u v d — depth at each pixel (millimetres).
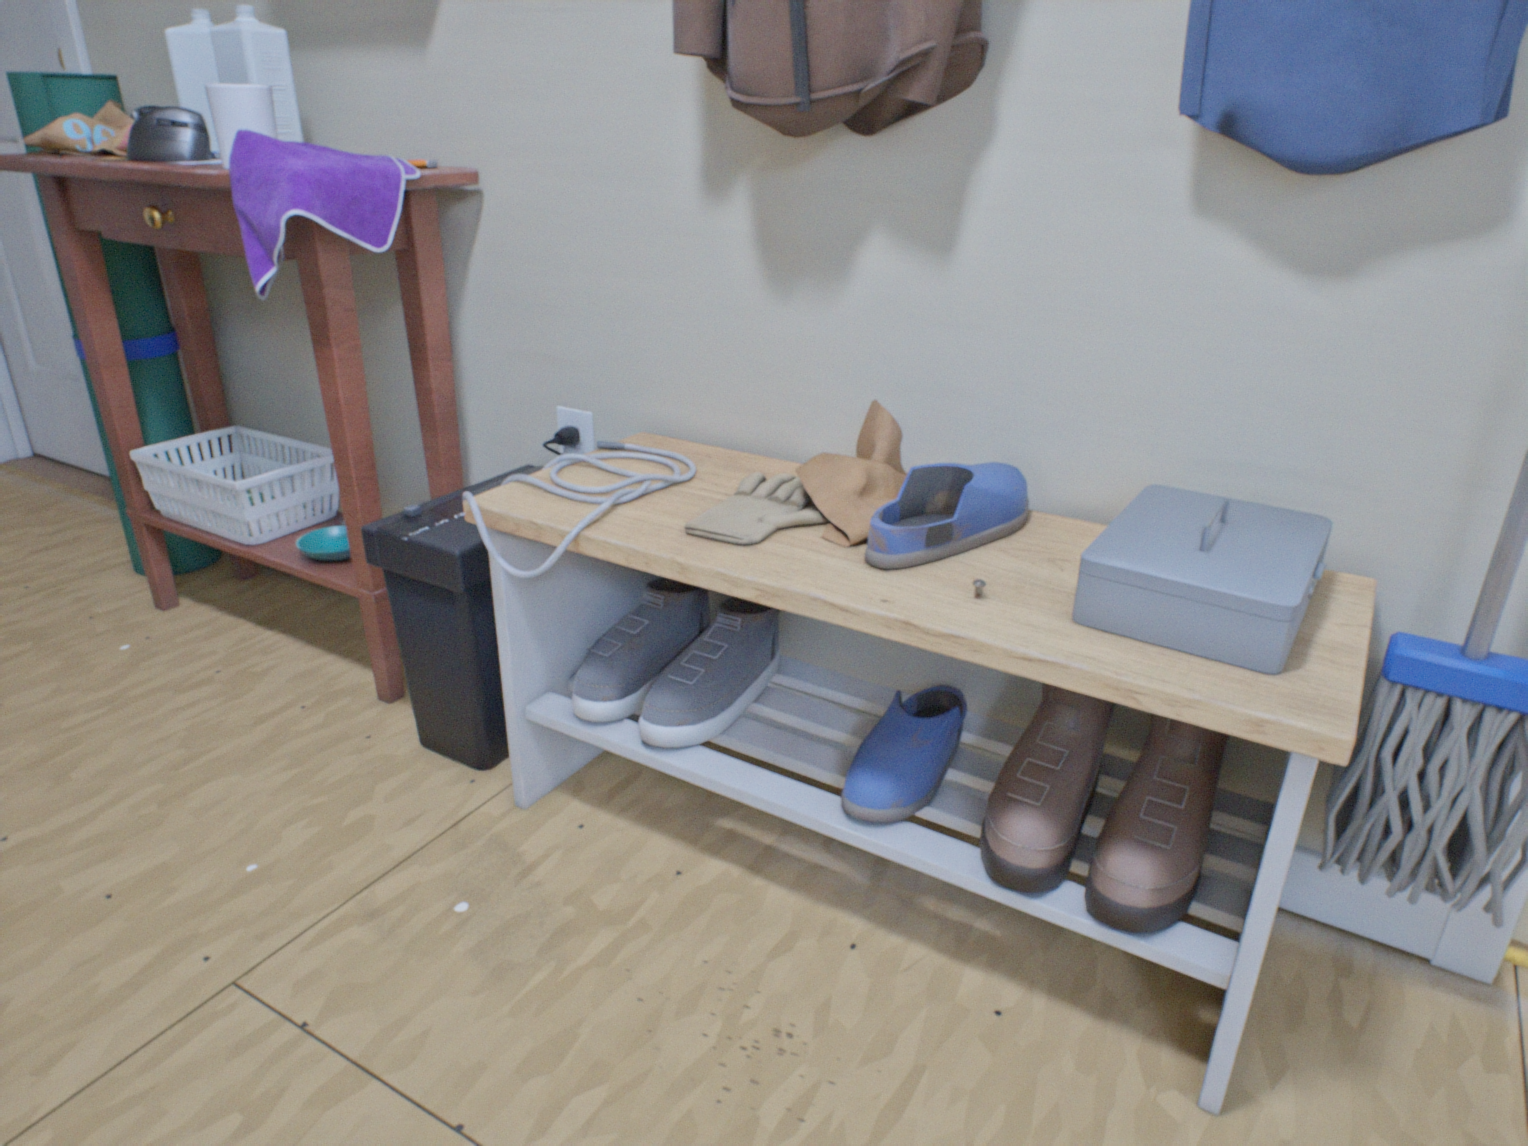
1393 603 1091
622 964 1167
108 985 1127
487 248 1572
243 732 1580
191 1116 984
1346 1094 1028
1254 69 940
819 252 1292
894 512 1133
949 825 1177
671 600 1414
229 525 1736
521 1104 1001
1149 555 946
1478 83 864
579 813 1414
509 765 1514
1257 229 1037
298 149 1320
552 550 1344
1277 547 969
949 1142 972
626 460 1390
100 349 1740
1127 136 1068
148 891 1261
